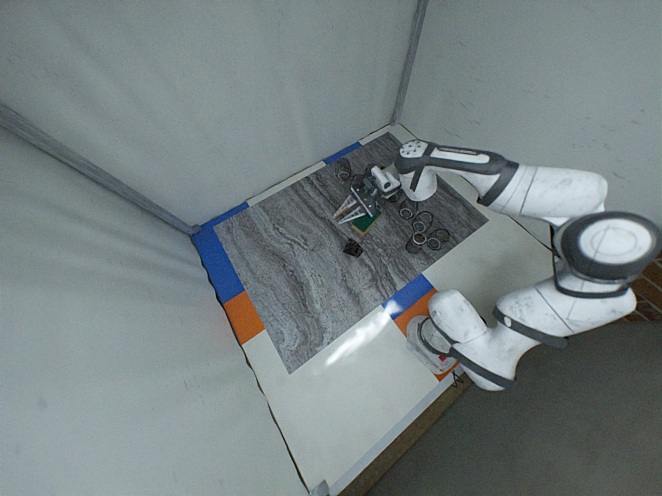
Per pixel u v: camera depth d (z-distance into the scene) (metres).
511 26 0.680
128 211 0.711
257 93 0.754
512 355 0.441
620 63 0.554
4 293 0.312
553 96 0.691
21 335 0.306
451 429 1.171
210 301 0.842
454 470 0.946
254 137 0.873
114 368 0.386
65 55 0.467
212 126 0.744
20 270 0.349
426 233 1.016
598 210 0.375
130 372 0.404
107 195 0.666
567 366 1.010
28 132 0.501
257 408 0.683
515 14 0.659
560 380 0.971
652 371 0.753
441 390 0.769
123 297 0.488
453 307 0.513
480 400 1.210
